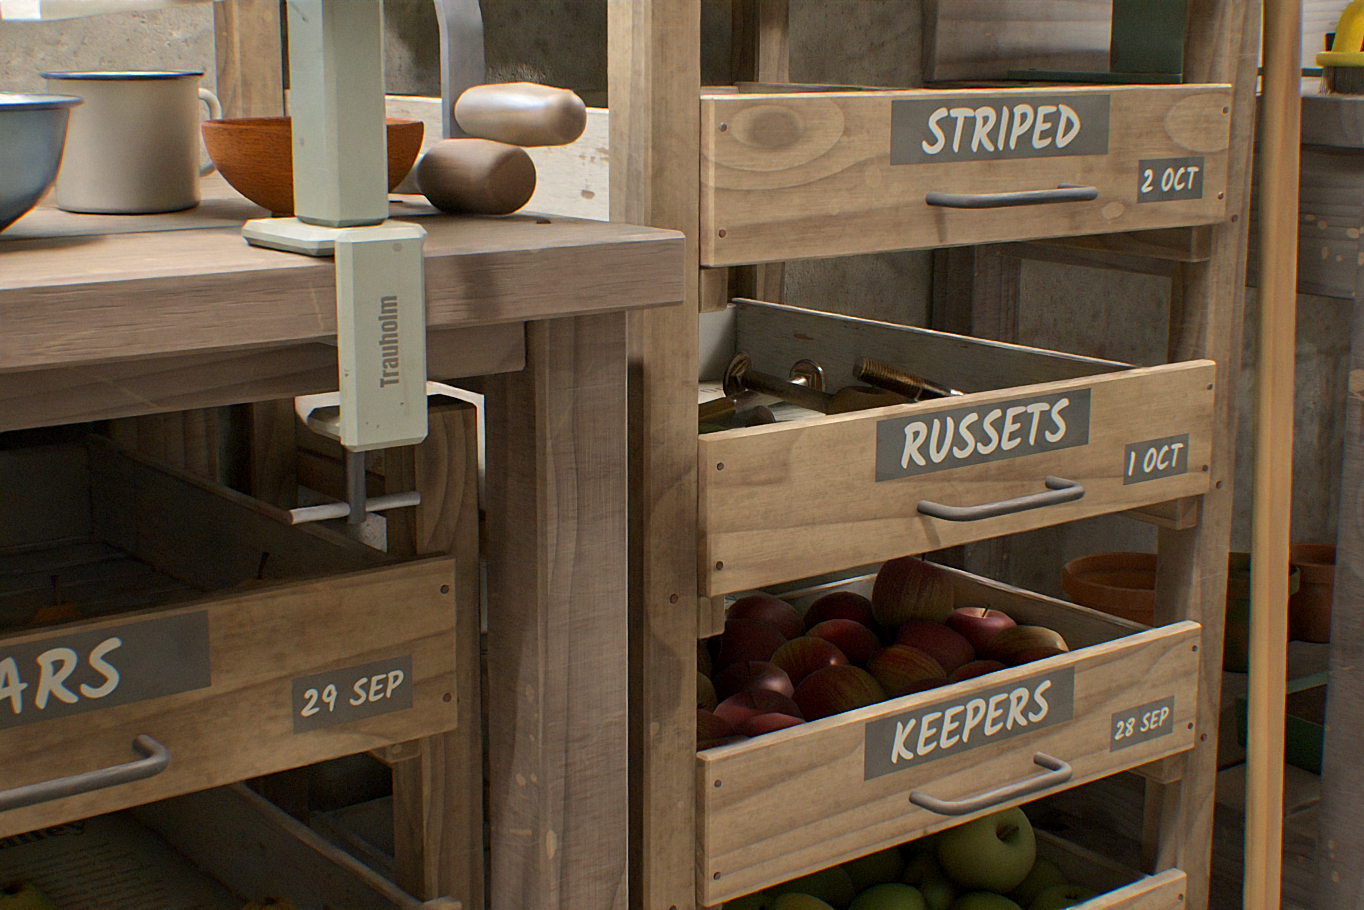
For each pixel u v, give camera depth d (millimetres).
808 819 1294
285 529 1208
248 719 1022
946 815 1374
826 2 1959
